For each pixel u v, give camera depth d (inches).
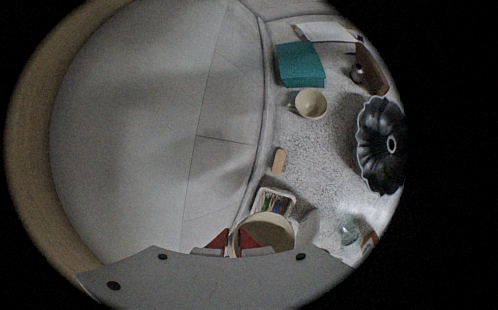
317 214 6.78
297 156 11.35
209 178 8.82
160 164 6.19
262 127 12.43
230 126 9.22
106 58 2.92
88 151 3.62
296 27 6.53
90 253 2.32
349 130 5.90
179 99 6.14
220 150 8.98
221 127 8.60
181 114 6.43
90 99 3.21
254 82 10.67
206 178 8.62
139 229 5.64
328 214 6.39
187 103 6.51
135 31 3.02
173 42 4.74
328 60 5.75
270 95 12.13
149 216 6.09
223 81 7.90
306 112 10.25
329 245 3.88
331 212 6.17
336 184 6.77
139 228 5.64
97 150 3.94
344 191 5.64
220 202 10.49
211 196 9.43
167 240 7.25
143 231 5.83
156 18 3.16
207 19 5.26
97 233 3.57
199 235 9.76
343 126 6.56
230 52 7.76
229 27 6.96
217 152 8.82
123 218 4.94
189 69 6.01
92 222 3.52
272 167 12.94
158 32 3.87
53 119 1.98
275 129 13.92
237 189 11.94
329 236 4.74
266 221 5.54
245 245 2.61
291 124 12.14
